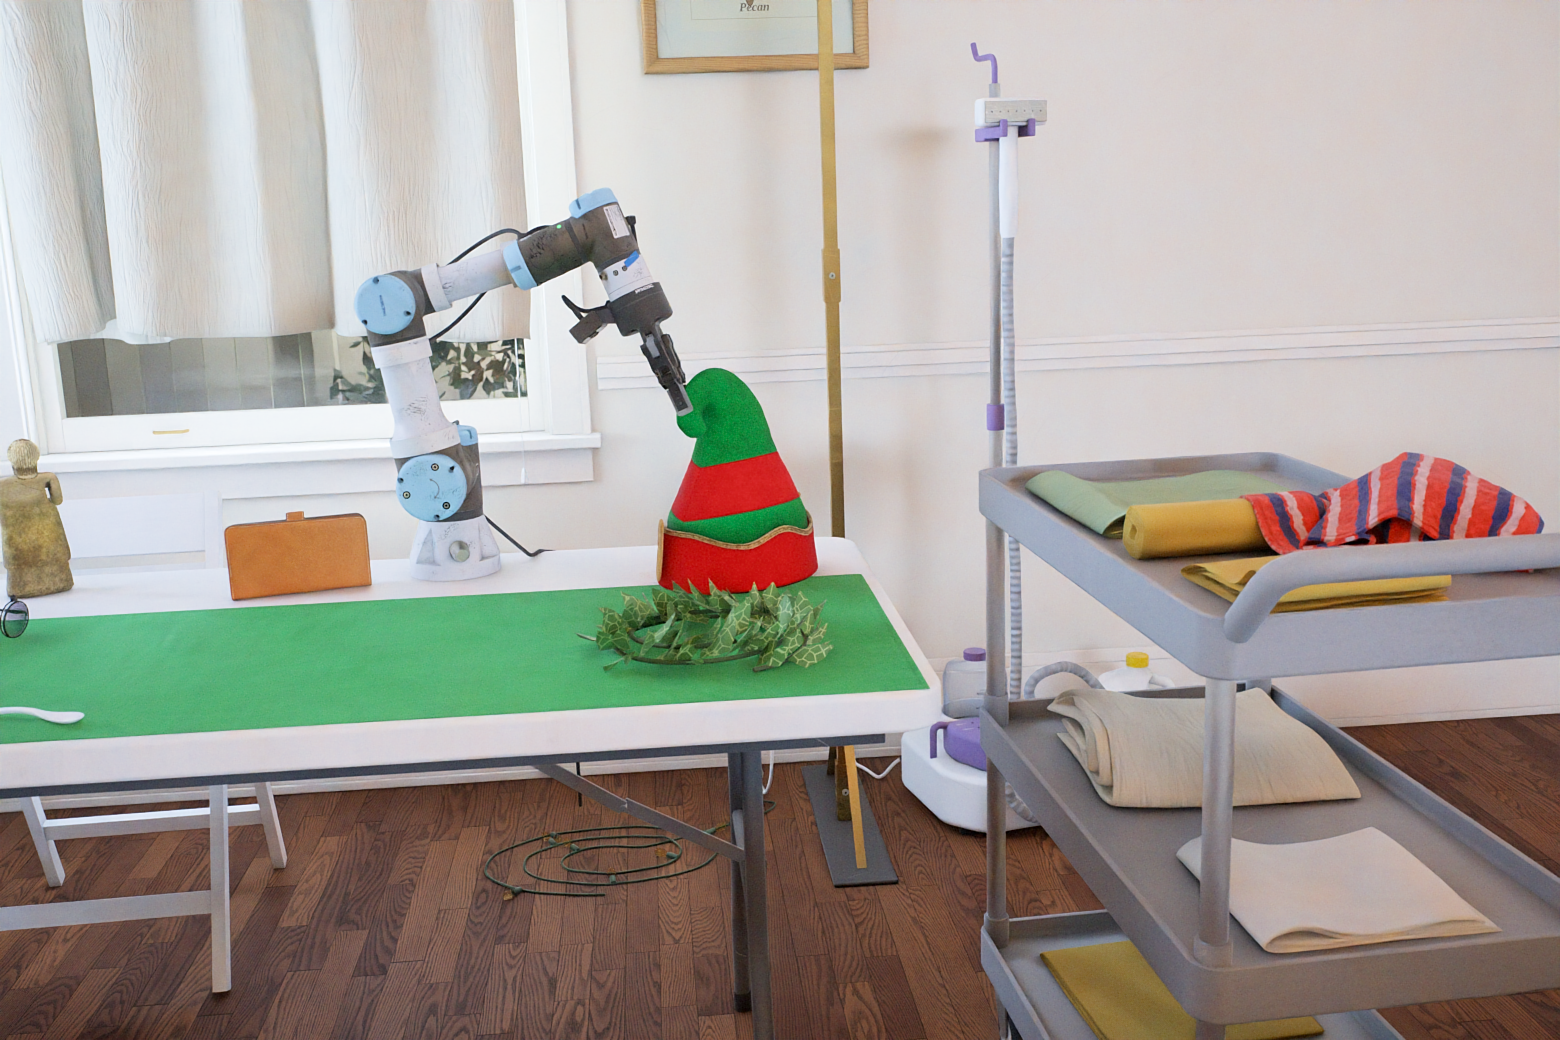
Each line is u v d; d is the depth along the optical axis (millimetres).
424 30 2698
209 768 1549
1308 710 2100
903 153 3191
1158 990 2079
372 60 2648
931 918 2681
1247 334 3322
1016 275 3265
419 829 3138
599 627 1772
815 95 3151
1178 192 3258
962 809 2994
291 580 2084
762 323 3240
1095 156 3227
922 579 3389
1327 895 1595
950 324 3275
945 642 3424
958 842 2987
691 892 2812
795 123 3160
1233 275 3306
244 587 2066
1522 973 1468
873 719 1599
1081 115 3207
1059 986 2110
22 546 2112
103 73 2611
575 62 3097
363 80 2647
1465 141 3289
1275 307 3329
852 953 2568
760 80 3136
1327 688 3514
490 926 2708
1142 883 1657
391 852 3031
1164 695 2209
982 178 3216
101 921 2499
